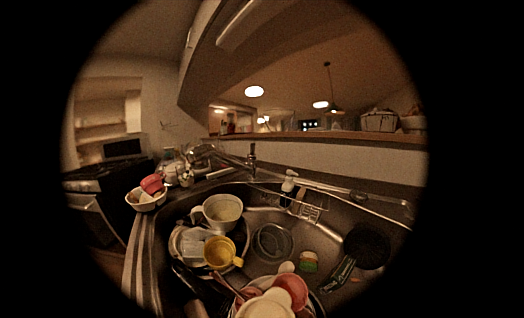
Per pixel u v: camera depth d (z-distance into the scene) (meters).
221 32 0.249
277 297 0.056
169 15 0.301
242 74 0.656
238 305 0.064
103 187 0.231
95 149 0.881
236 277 0.155
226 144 0.881
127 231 0.294
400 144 0.106
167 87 0.957
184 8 0.289
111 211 0.240
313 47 0.744
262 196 0.454
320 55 0.844
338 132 0.261
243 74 0.657
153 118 0.916
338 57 0.754
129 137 0.609
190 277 0.098
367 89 1.169
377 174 0.175
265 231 0.335
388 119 0.139
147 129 0.882
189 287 0.079
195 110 1.314
